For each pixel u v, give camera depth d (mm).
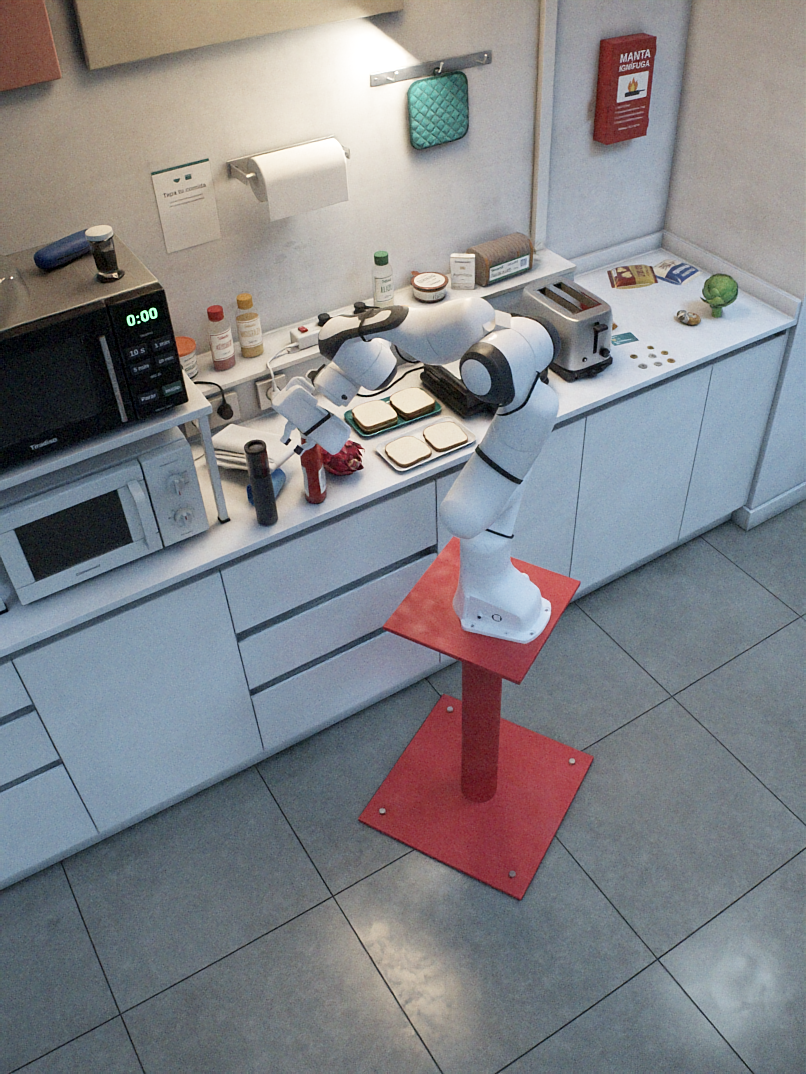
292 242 2477
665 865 2459
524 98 2607
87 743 2256
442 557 2260
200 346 2505
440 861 2491
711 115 2837
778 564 3298
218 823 2598
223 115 2177
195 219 2290
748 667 2954
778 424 3150
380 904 2406
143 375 1835
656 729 2790
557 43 2557
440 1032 2156
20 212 2049
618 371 2653
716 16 2664
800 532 3420
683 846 2498
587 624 3116
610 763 2707
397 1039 2147
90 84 1973
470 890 2428
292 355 2503
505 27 2442
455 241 2769
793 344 2922
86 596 2044
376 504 2343
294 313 2609
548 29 2487
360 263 2633
